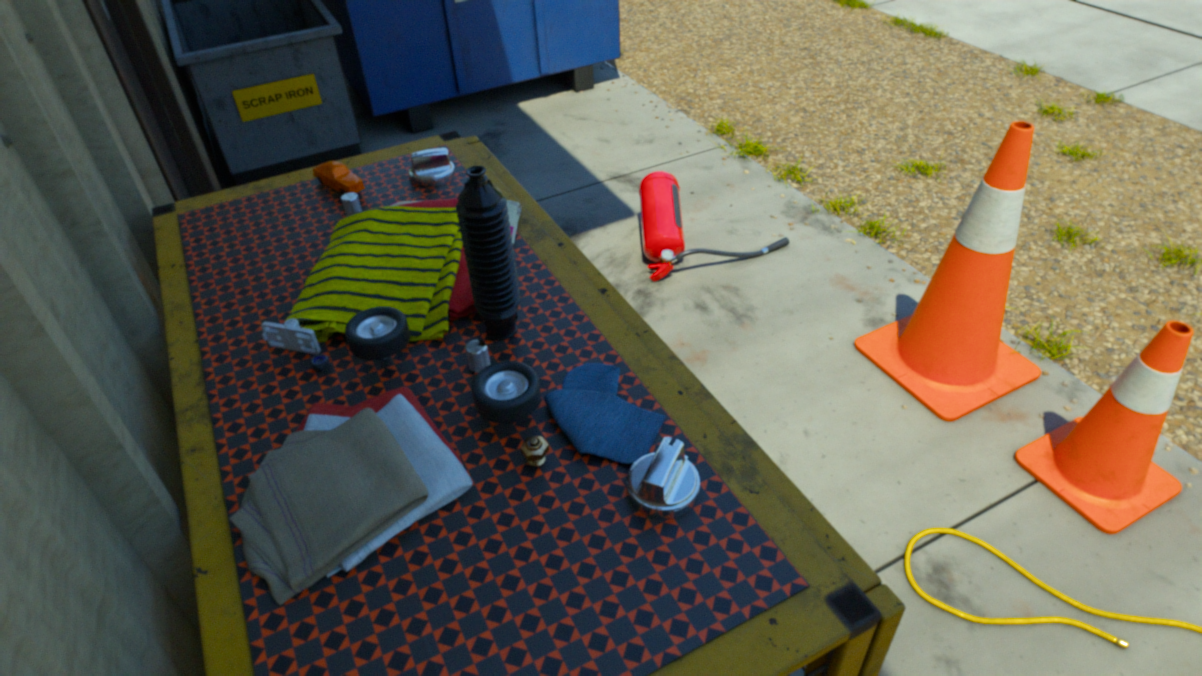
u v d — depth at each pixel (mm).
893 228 2620
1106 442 1685
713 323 2313
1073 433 1780
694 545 588
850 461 1884
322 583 576
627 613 547
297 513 604
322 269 852
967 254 1861
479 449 672
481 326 803
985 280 1869
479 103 3639
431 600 561
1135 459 1674
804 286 2434
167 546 624
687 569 572
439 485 621
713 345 2237
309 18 3319
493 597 561
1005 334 2218
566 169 3098
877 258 2534
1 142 637
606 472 646
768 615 543
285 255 923
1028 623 1544
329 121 3032
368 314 758
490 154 1140
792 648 524
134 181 1025
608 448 658
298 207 1011
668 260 2445
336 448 645
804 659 518
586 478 642
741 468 646
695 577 567
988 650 1506
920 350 2051
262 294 864
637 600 554
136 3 2010
